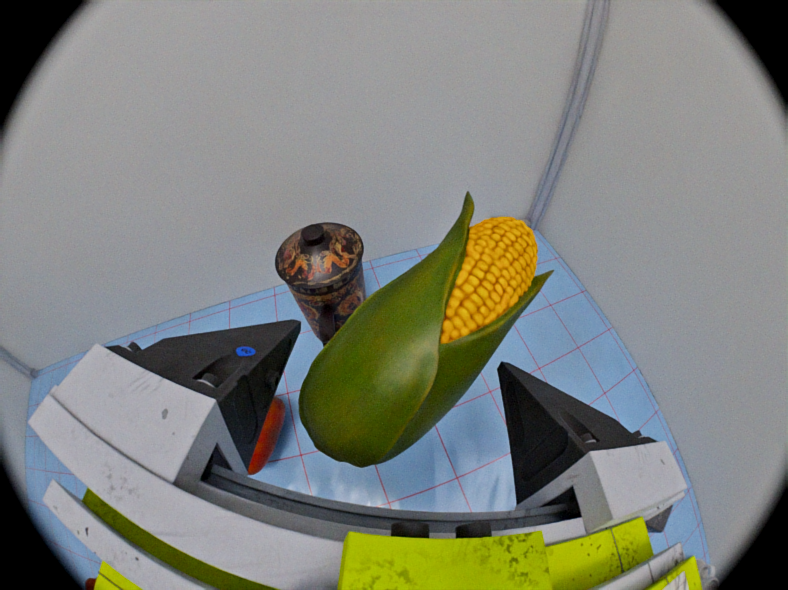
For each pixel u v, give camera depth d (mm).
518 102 271
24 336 187
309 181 281
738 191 119
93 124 118
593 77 233
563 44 209
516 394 99
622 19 143
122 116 134
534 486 70
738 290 143
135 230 224
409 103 245
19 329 172
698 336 203
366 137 263
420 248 431
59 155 109
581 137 301
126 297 279
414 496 235
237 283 353
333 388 99
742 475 105
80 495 154
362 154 277
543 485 66
